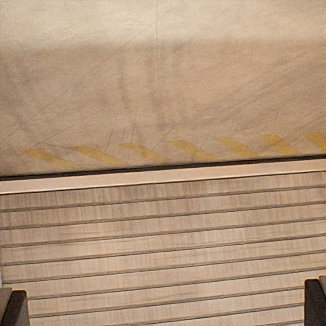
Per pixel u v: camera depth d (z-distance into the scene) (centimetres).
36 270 397.5
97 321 398.0
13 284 393.3
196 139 393.2
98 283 402.7
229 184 430.9
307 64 324.4
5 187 403.2
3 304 12.3
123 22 269.5
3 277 393.0
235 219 426.9
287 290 423.8
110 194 415.3
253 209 431.1
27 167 397.3
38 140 363.9
